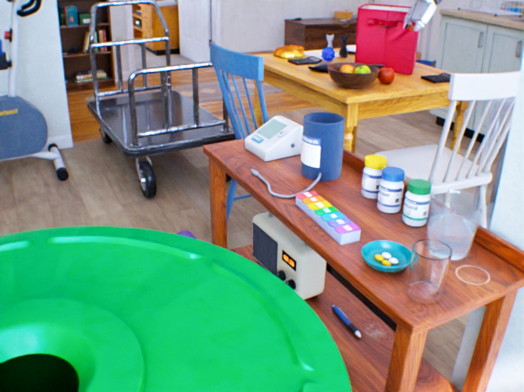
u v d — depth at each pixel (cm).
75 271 71.4
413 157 223.3
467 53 360.8
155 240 79.5
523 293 92.5
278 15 588.2
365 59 236.7
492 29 335.6
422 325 77.2
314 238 99.6
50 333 58.6
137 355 54.8
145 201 283.1
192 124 289.0
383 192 108.0
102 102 353.9
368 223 105.1
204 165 329.6
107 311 61.4
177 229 256.0
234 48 580.0
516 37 319.8
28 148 309.3
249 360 56.5
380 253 93.3
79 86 494.0
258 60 187.5
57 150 337.4
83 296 66.2
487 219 236.3
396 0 716.3
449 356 176.0
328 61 255.8
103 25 481.1
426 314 78.8
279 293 67.8
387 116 429.5
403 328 78.5
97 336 57.3
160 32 643.8
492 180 314.2
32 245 77.3
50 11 318.1
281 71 235.7
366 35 231.9
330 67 212.7
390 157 222.8
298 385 53.1
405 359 81.3
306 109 443.1
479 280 86.8
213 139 291.5
